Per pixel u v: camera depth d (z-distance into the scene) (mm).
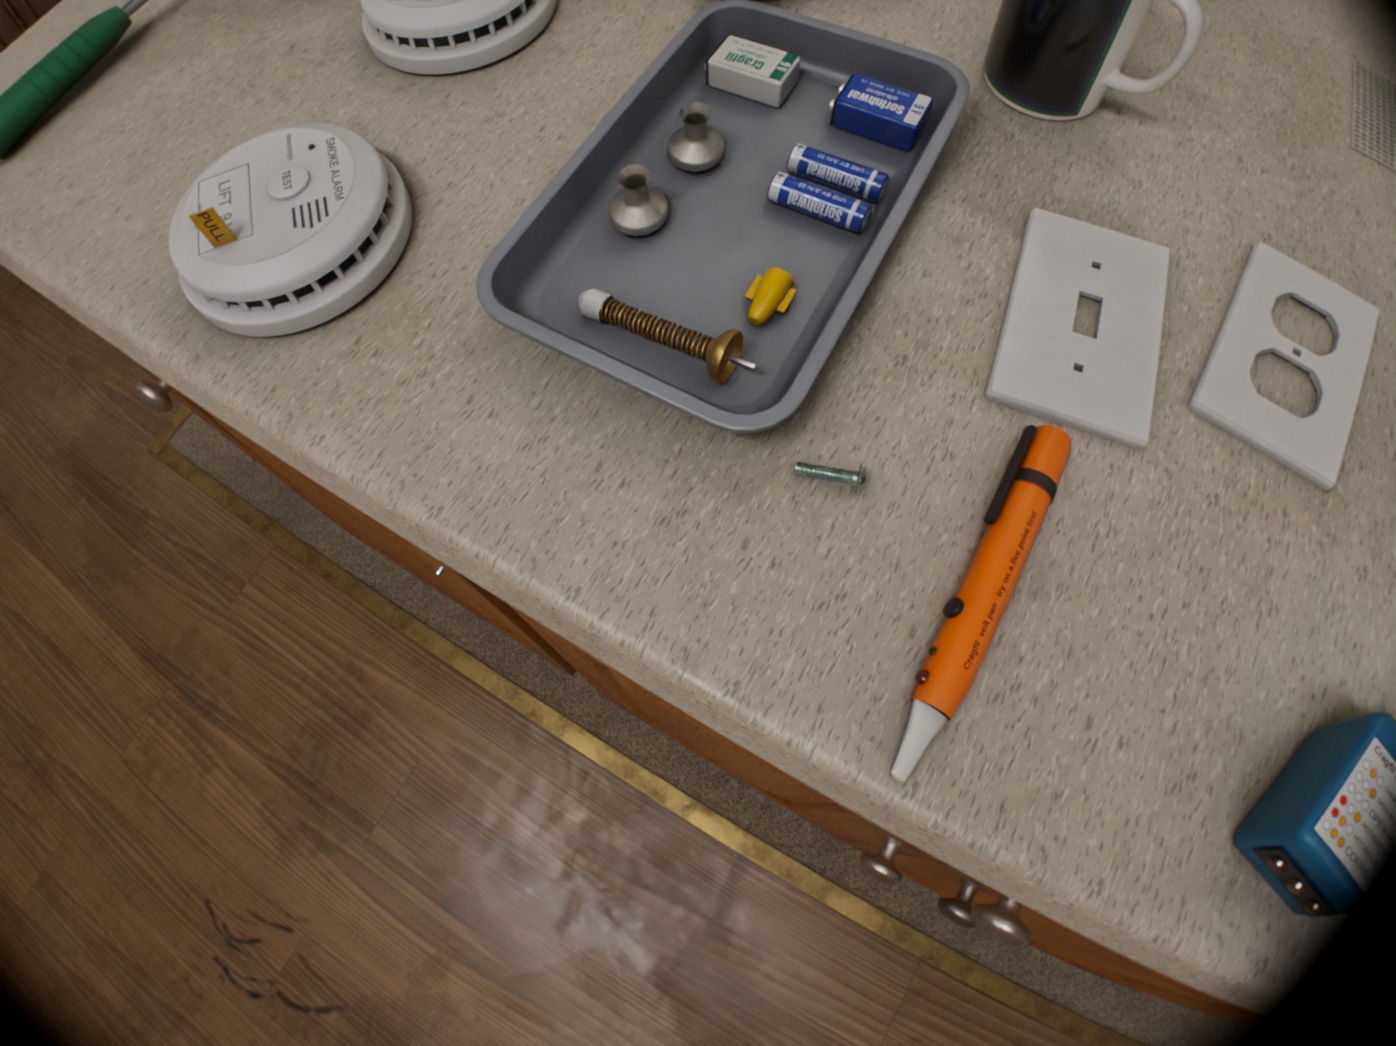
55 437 1461
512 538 302
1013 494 279
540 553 298
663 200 361
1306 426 289
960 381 319
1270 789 229
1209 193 356
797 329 334
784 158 382
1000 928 326
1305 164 361
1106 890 226
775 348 330
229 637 1236
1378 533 270
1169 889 223
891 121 366
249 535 1320
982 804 243
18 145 465
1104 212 355
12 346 1591
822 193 350
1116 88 357
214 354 359
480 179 399
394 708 1162
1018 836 237
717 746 648
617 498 308
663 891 1014
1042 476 278
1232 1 428
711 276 351
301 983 985
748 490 305
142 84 478
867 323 337
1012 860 234
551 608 291
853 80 380
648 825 1056
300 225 344
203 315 363
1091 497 290
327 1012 965
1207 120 380
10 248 414
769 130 392
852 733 258
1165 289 326
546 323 347
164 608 1269
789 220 363
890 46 381
